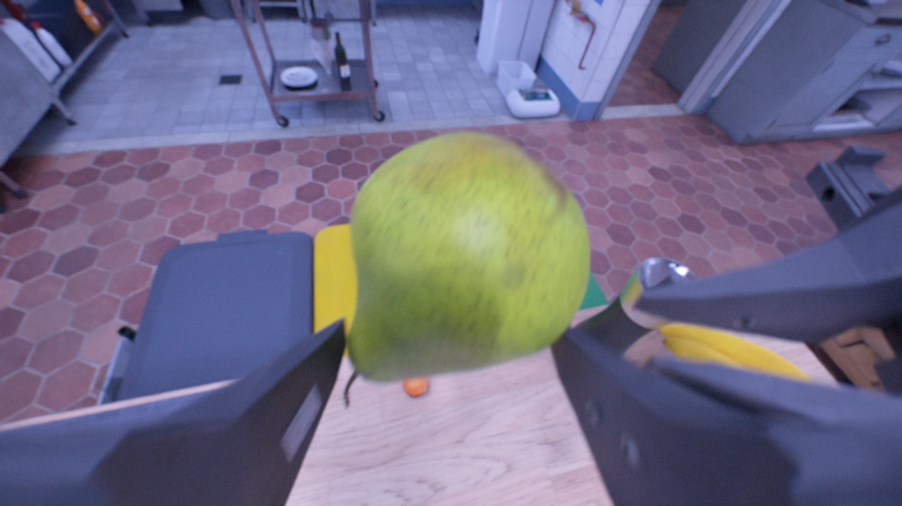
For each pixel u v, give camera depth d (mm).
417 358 90
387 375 107
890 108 2568
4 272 1361
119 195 1657
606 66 2162
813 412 76
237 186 1767
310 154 1973
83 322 1272
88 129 1924
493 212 72
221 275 759
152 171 1774
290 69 2111
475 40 3074
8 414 1074
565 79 2480
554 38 2541
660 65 3038
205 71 2406
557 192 82
